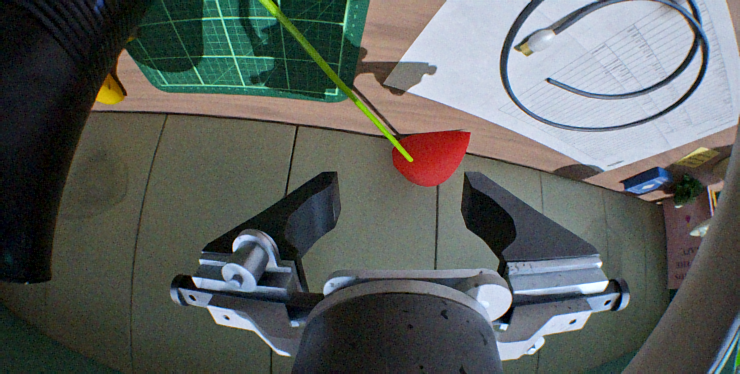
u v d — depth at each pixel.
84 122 0.074
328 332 0.059
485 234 0.142
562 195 0.445
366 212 0.359
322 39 0.210
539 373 0.363
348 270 0.076
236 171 0.333
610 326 0.418
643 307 0.456
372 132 0.374
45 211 0.052
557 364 0.373
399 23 0.193
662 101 0.199
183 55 0.214
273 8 0.158
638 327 0.441
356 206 0.358
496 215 0.129
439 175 0.323
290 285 0.093
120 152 0.296
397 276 0.073
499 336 0.074
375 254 0.350
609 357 0.403
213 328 0.285
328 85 0.273
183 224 0.303
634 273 0.465
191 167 0.320
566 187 0.452
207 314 0.287
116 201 0.283
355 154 0.373
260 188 0.336
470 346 0.053
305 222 0.137
